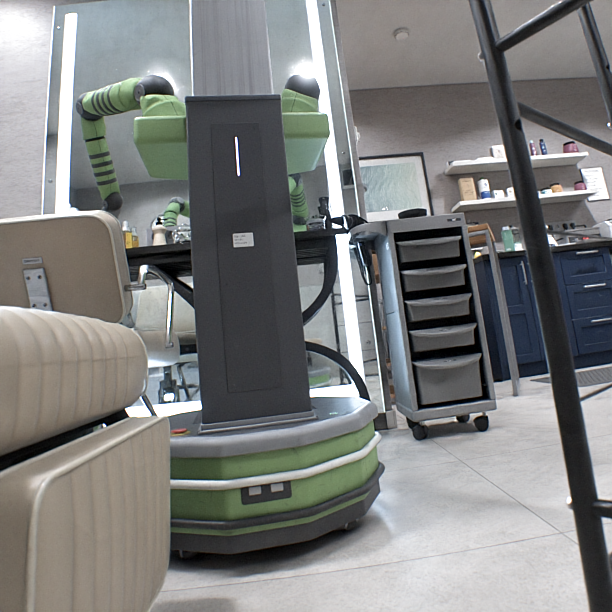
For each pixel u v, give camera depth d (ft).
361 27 10.840
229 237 3.512
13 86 7.868
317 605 2.345
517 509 3.267
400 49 11.876
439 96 13.750
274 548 3.111
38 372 1.594
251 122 3.782
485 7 2.069
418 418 5.763
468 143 13.430
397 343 6.394
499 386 9.638
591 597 1.546
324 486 3.074
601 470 3.792
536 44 12.169
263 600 2.446
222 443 2.927
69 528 1.357
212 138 3.681
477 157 13.339
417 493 3.902
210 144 3.673
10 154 7.570
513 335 10.574
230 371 3.276
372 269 7.381
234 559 2.992
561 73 13.805
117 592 1.646
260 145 3.738
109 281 4.403
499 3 10.405
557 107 13.863
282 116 4.184
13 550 1.196
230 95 3.801
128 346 2.552
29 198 7.406
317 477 3.057
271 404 3.277
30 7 8.263
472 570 2.511
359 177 7.732
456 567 2.569
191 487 2.920
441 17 10.740
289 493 2.949
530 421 6.024
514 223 12.918
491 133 13.542
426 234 7.078
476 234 8.883
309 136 4.204
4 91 7.838
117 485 1.748
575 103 13.930
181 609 2.418
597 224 12.263
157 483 2.233
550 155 12.671
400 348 6.229
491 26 2.045
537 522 3.002
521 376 10.499
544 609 2.060
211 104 3.759
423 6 10.299
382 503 3.767
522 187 1.879
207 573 2.821
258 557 2.992
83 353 1.971
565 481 3.674
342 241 6.939
